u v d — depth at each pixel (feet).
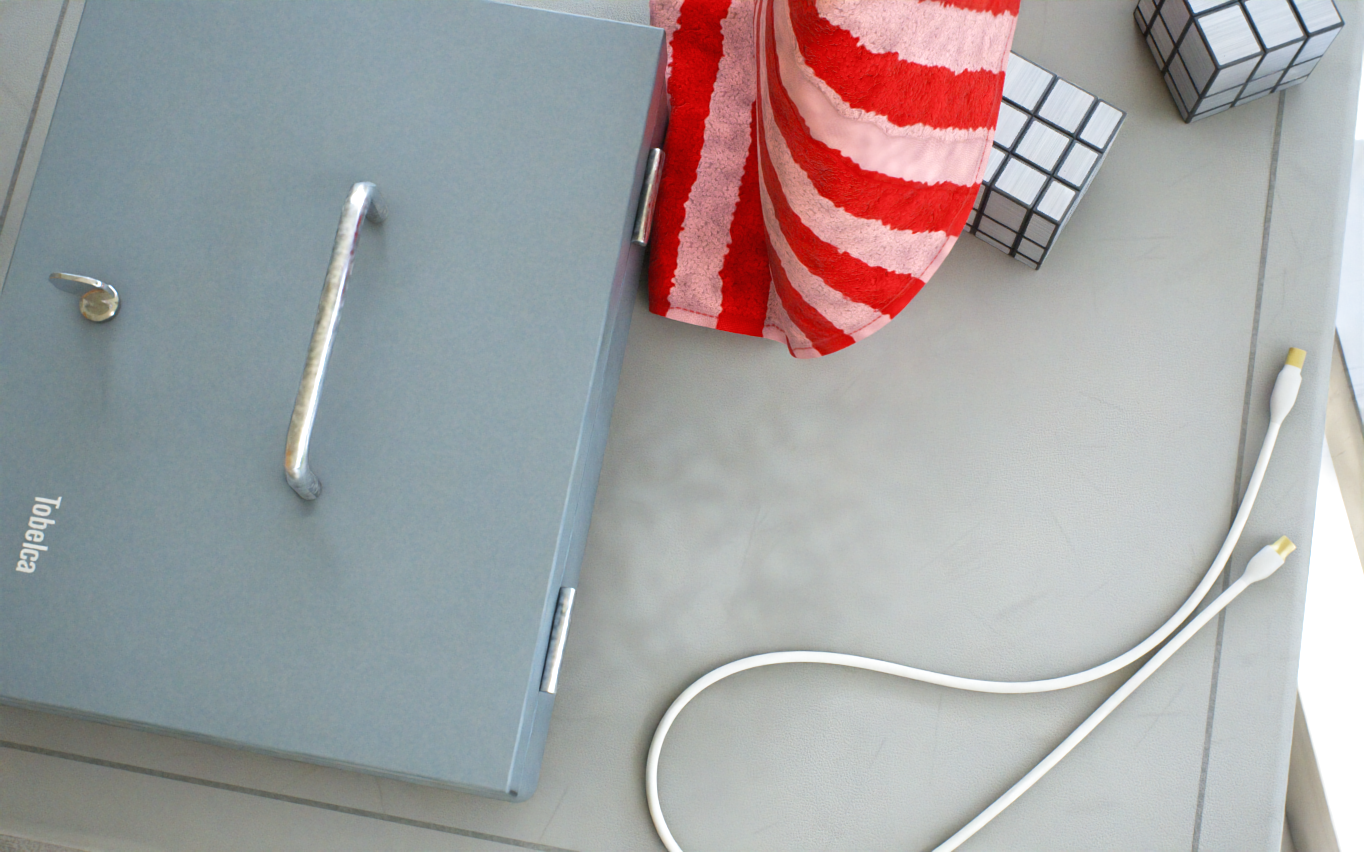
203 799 2.517
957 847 2.476
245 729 2.239
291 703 2.245
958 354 2.646
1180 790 2.487
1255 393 2.621
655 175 2.499
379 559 2.287
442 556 2.286
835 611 2.559
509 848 2.490
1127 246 2.680
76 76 2.460
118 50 2.468
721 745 2.517
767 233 2.375
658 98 2.513
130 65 2.462
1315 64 2.672
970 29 2.111
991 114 2.248
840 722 2.521
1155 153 2.715
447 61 2.452
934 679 2.517
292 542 2.295
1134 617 2.546
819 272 2.311
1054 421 2.618
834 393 2.637
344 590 2.278
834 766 2.506
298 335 2.362
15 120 2.775
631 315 2.649
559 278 2.372
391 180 2.412
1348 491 2.958
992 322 2.657
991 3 2.143
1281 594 2.549
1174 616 2.532
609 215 2.392
